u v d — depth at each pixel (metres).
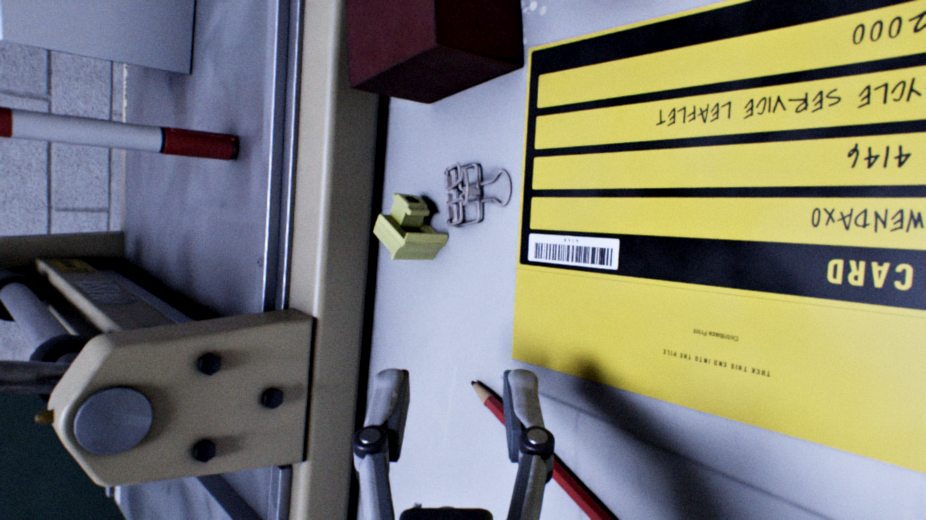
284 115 0.419
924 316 0.200
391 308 0.415
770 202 0.234
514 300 0.331
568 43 0.302
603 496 0.291
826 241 0.220
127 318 0.462
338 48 0.385
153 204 0.632
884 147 0.207
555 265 0.309
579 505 0.291
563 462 0.308
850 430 0.215
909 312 0.203
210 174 0.519
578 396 0.300
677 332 0.261
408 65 0.318
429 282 0.385
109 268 0.699
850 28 0.215
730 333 0.245
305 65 0.406
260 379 0.386
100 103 1.478
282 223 0.424
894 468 0.207
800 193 0.226
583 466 0.299
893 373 0.206
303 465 0.416
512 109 0.331
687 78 0.258
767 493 0.236
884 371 0.208
